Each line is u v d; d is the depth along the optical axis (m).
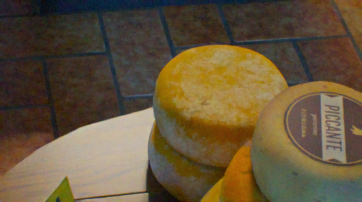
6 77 2.068
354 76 2.196
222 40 2.238
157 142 0.873
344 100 0.615
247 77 0.849
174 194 0.877
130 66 2.137
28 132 1.958
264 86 0.842
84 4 2.242
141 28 2.237
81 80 2.087
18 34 2.174
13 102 2.016
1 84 2.051
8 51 2.129
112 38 2.200
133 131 0.950
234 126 0.805
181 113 0.812
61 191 0.835
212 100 0.822
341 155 0.579
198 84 0.835
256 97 0.831
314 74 2.186
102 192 0.889
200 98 0.822
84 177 0.900
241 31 2.270
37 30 2.191
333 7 2.380
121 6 2.272
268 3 2.360
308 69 2.199
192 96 0.823
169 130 0.829
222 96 0.827
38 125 1.975
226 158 0.819
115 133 0.946
